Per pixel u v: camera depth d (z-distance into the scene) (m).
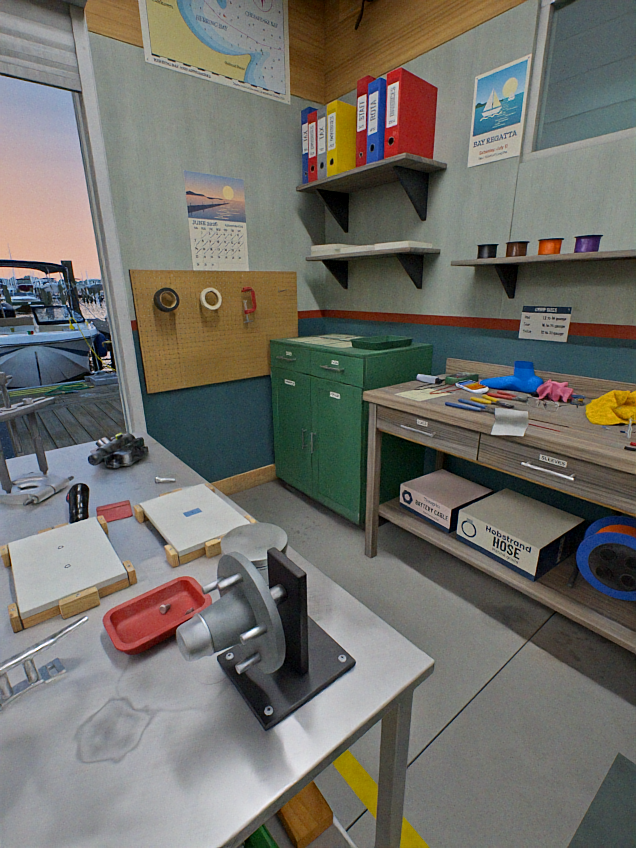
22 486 1.183
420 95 1.843
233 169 2.236
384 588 1.862
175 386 2.308
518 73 1.648
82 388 5.646
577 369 1.707
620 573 1.355
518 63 1.640
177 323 2.231
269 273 2.497
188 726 0.542
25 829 0.440
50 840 0.431
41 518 1.042
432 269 2.137
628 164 1.447
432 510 1.876
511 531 1.583
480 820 1.049
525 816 1.056
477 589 1.848
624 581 1.353
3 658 0.646
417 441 1.698
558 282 1.695
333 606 0.743
